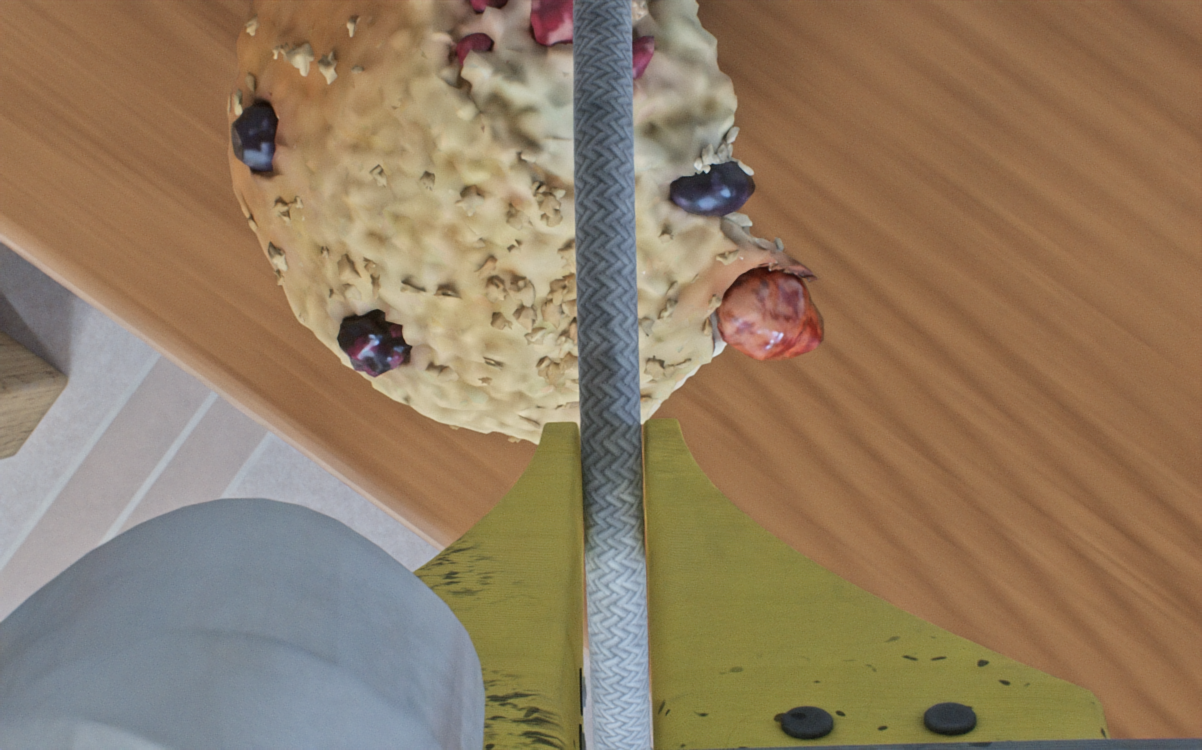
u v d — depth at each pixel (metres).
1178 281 0.457
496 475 0.459
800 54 0.456
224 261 0.458
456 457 0.459
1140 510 0.459
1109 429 0.458
